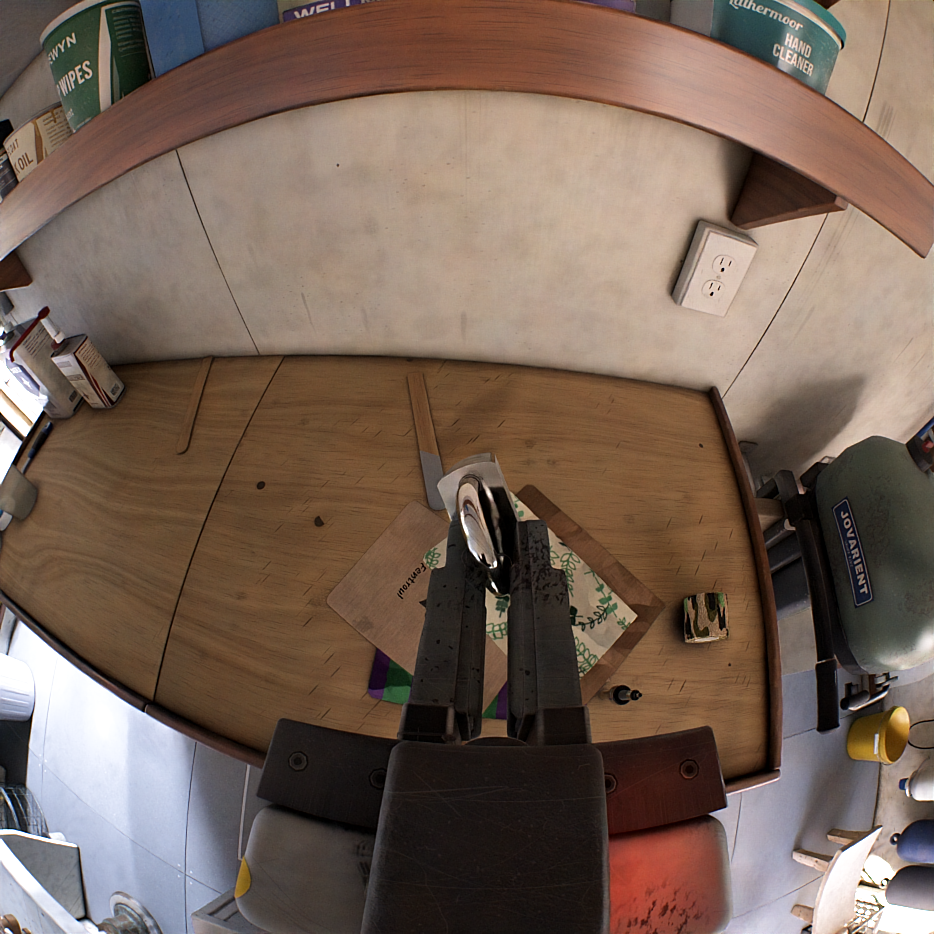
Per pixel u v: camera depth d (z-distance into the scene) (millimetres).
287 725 64
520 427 529
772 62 88
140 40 109
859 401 488
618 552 428
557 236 405
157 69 120
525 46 116
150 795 790
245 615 387
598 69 120
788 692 998
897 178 85
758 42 81
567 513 458
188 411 557
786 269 350
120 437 538
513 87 140
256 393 577
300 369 603
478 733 91
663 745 56
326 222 413
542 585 106
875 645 282
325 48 117
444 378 582
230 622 381
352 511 462
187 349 624
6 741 656
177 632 368
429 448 506
